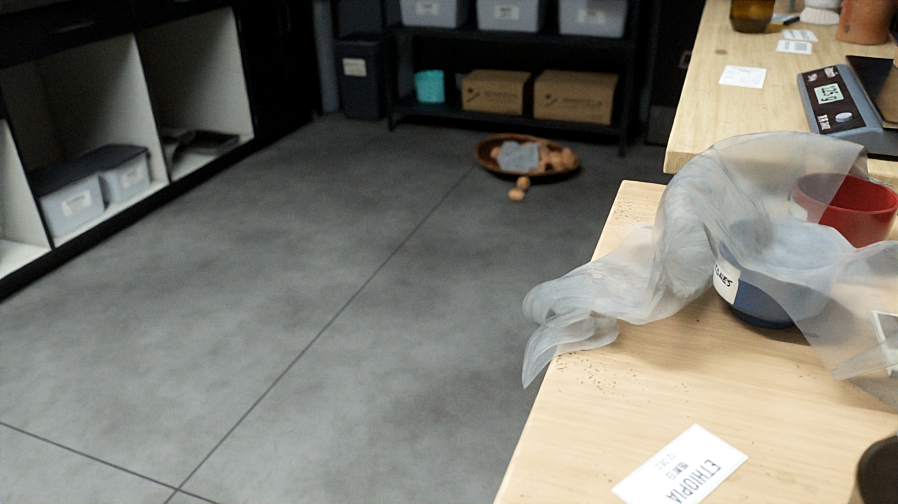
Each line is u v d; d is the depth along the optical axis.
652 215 0.620
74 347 1.866
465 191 2.744
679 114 0.817
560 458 0.364
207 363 1.795
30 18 1.956
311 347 1.849
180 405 1.651
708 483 0.345
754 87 0.915
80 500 1.393
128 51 2.397
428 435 1.548
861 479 0.258
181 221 2.558
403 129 3.438
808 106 0.785
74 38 2.109
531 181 2.820
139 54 2.393
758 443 0.369
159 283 2.162
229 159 3.039
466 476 1.438
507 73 3.301
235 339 1.888
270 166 3.033
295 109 3.349
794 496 0.336
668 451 0.365
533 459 0.364
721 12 1.424
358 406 1.638
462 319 1.952
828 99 0.781
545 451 0.369
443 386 1.697
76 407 1.648
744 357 0.436
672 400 0.402
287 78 3.241
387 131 3.416
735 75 0.968
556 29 3.055
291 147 3.244
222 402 1.658
